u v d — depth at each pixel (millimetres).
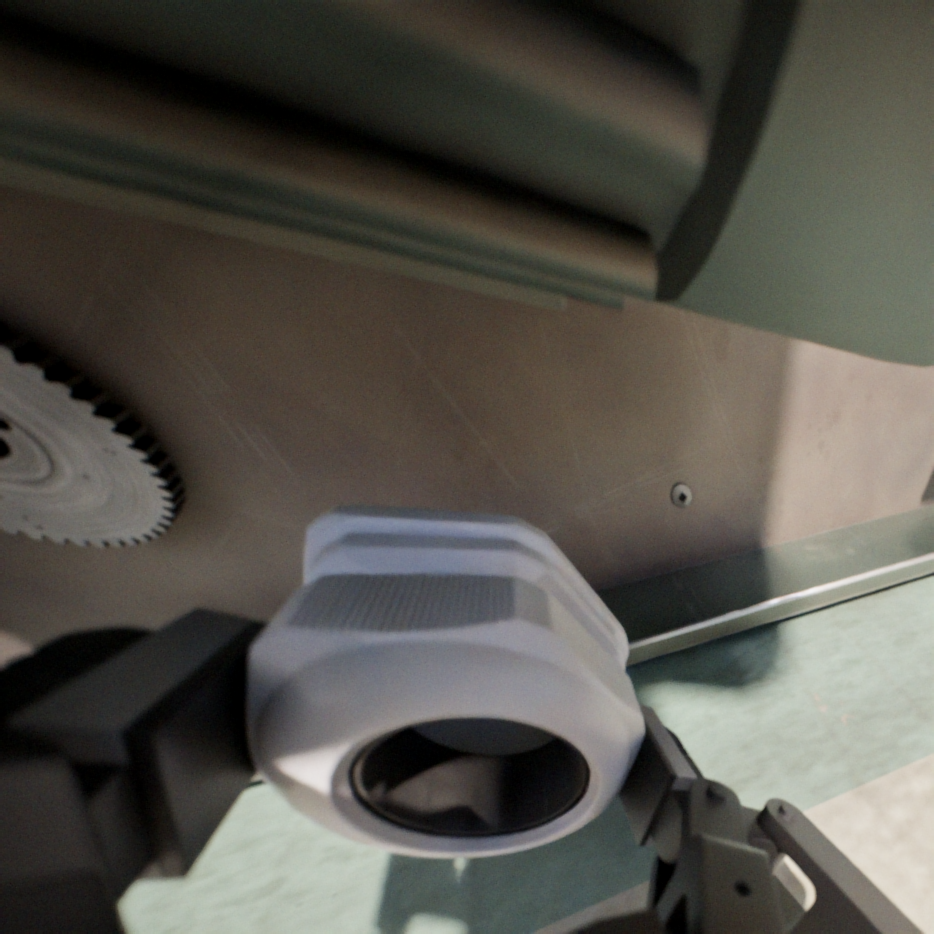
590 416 130
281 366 98
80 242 77
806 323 58
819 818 136
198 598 125
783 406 153
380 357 103
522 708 56
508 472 133
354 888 123
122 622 122
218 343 92
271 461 109
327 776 50
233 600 129
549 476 139
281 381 99
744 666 178
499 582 63
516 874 126
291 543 124
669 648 168
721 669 177
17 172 65
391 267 87
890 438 182
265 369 97
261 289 89
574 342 116
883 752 152
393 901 121
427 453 121
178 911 120
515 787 85
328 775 50
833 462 180
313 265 89
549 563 80
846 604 204
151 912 119
